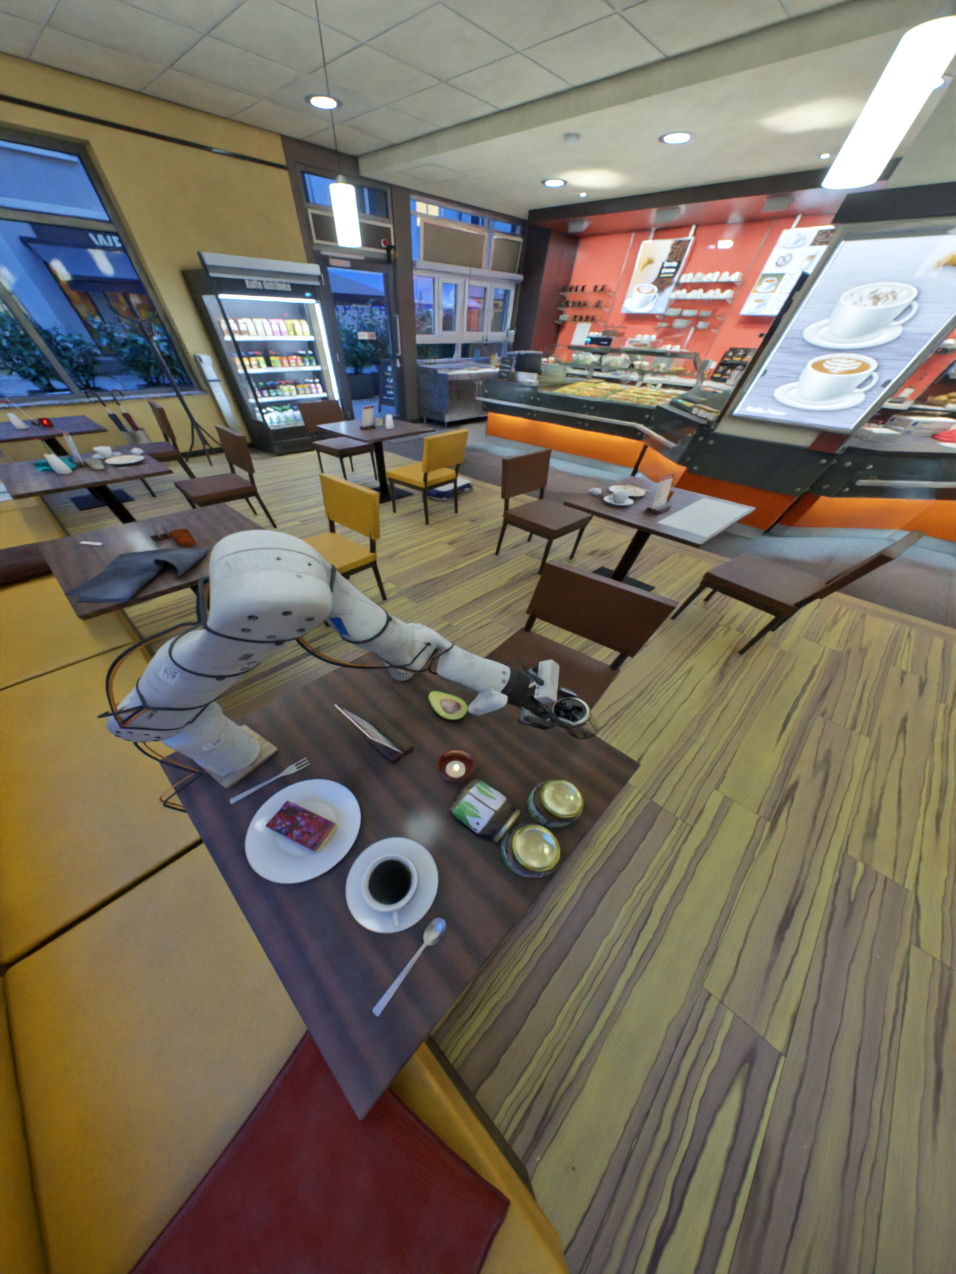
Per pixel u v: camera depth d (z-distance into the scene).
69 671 1.244
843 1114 0.821
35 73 2.423
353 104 2.749
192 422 3.920
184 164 3.024
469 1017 0.920
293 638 0.343
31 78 2.425
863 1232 0.714
